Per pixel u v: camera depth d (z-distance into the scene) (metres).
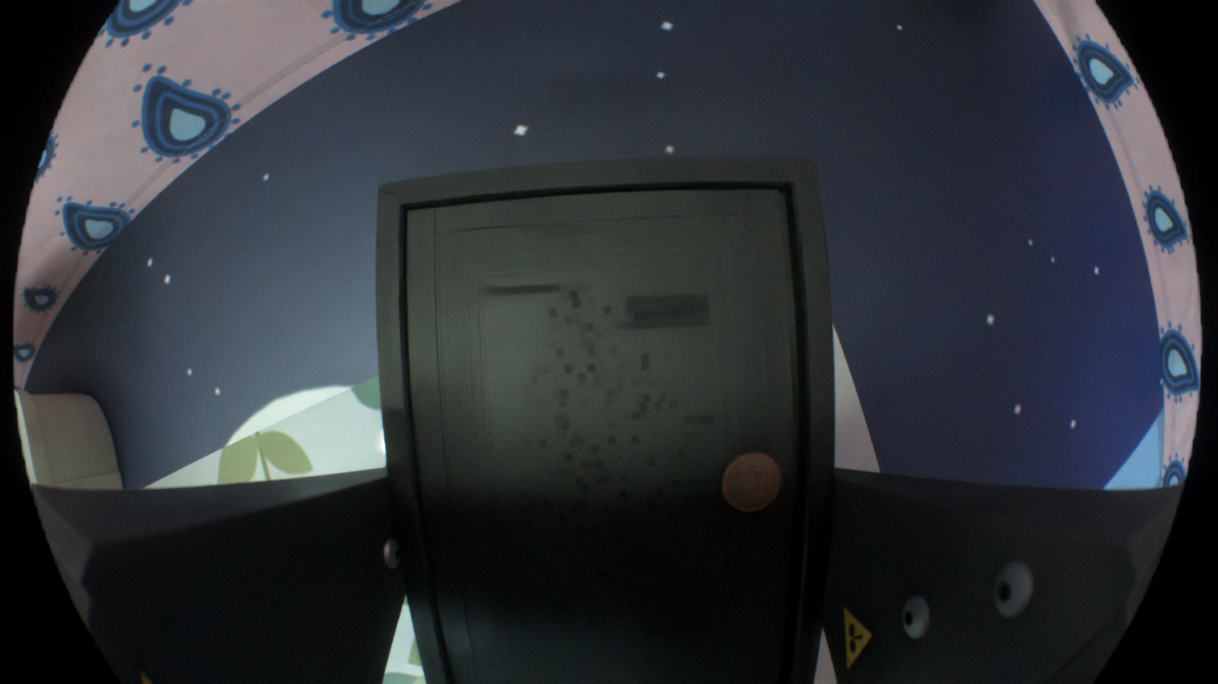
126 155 0.100
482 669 0.089
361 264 0.128
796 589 0.090
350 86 0.129
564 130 0.127
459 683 0.089
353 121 0.128
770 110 0.126
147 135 0.101
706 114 0.126
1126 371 0.122
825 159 0.125
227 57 0.098
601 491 0.089
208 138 0.124
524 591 0.089
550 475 0.089
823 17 0.126
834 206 0.125
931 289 0.125
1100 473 0.122
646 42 0.127
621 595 0.089
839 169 0.125
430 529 0.090
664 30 0.127
